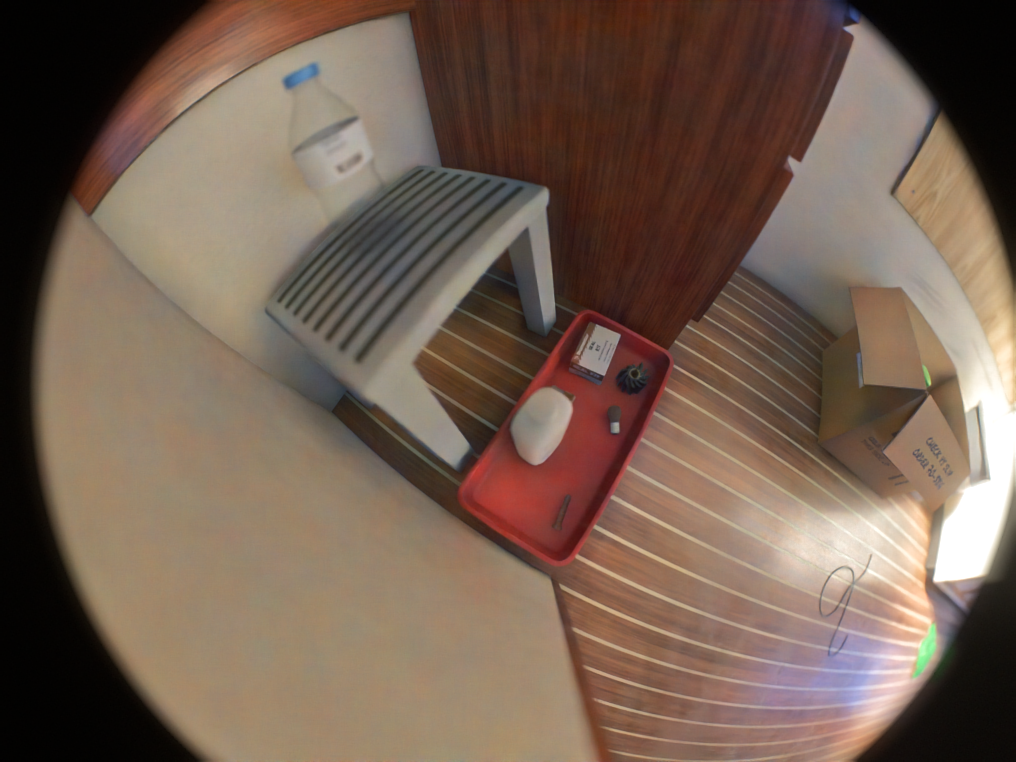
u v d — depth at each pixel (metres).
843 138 0.209
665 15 0.105
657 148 0.252
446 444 0.382
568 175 0.353
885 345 0.267
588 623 0.368
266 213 0.232
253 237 0.233
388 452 0.488
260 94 0.122
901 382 0.220
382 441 0.496
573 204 0.395
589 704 0.097
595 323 0.555
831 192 0.324
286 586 0.071
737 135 0.182
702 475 0.455
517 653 0.129
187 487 0.061
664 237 0.356
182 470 0.064
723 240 0.301
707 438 0.480
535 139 0.322
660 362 0.525
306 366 0.417
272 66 0.106
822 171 0.306
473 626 0.139
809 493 0.415
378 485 0.313
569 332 0.526
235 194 0.179
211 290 0.209
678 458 0.470
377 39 0.175
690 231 0.323
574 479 0.463
